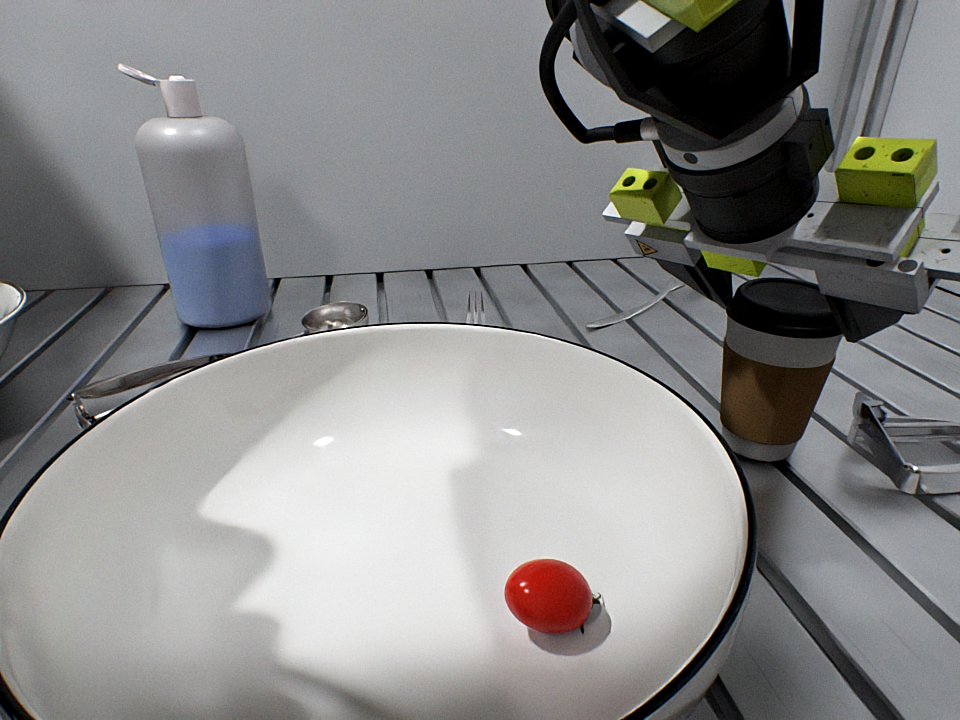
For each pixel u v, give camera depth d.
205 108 0.663
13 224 0.681
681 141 0.274
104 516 0.295
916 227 0.275
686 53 0.226
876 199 0.275
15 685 0.179
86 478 0.290
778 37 0.235
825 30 0.739
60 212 0.683
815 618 0.293
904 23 0.711
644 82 0.248
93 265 0.711
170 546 0.312
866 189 0.273
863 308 0.309
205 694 0.247
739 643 0.279
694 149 0.267
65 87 0.636
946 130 0.679
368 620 0.278
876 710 0.262
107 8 0.615
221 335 0.595
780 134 0.258
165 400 0.336
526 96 0.712
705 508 0.286
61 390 0.498
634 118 0.743
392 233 0.752
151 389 0.330
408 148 0.714
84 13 0.614
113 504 0.302
